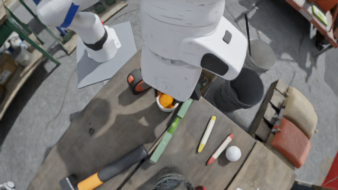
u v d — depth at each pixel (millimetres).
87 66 641
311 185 401
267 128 1058
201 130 386
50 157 341
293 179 343
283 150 855
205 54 127
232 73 132
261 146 376
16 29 671
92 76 627
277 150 916
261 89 928
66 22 362
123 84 416
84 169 341
